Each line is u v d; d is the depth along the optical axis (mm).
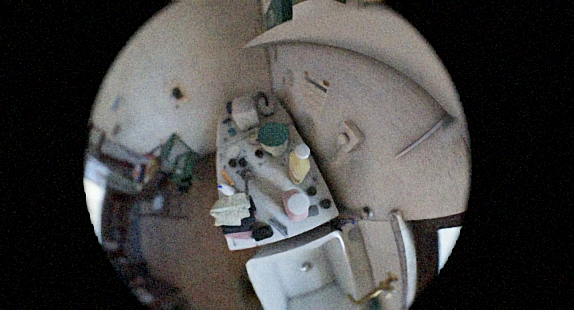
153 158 723
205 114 982
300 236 477
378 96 142
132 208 1143
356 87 188
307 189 424
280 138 436
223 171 491
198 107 864
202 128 1126
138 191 608
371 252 237
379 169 209
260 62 705
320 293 325
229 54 543
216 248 963
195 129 1083
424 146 74
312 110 471
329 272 422
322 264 462
